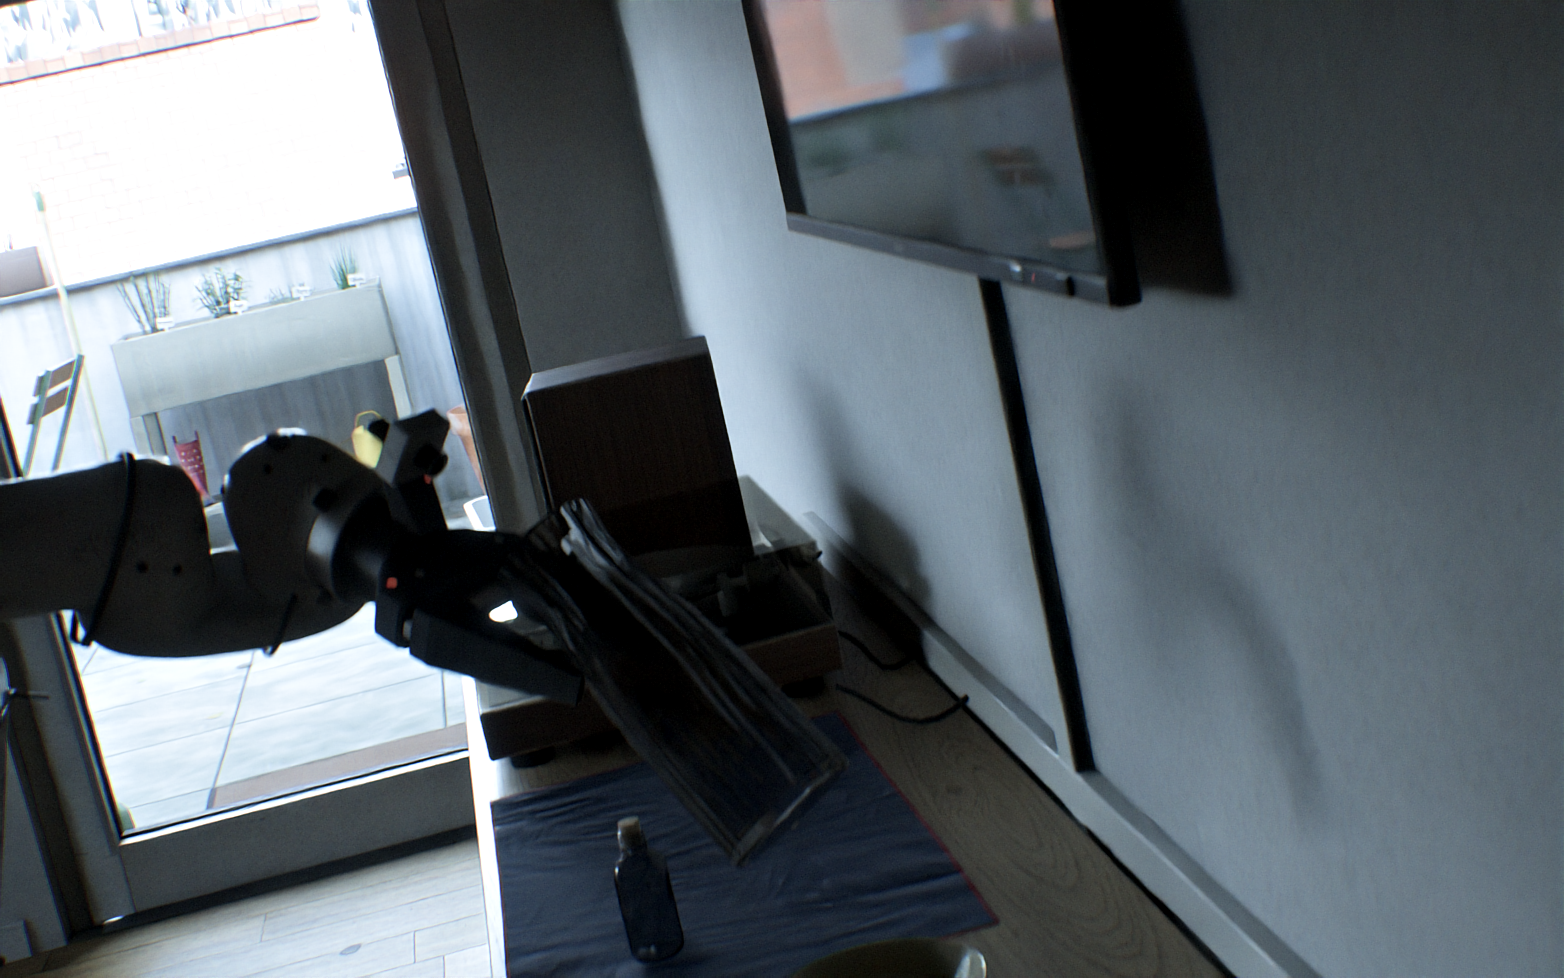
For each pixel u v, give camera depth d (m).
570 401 2.554
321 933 3.628
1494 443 0.869
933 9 1.322
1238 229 1.088
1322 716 1.136
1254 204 1.059
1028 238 1.235
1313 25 0.943
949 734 1.930
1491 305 0.843
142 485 1.250
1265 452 1.125
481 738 2.243
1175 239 1.183
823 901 1.613
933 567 2.084
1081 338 1.406
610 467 2.570
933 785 1.810
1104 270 1.110
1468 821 0.983
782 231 2.493
